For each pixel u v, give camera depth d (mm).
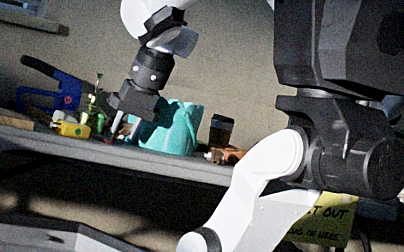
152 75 1975
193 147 2395
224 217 1841
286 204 1768
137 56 1988
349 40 1531
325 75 1600
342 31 1548
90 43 2549
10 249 669
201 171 2016
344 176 1550
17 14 2424
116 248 772
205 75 2714
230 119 2404
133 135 2054
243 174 1760
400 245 3118
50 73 2406
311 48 1603
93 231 794
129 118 2149
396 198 2385
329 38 1575
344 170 1546
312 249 2959
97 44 2558
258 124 2812
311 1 1599
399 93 1625
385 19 1682
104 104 2591
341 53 1545
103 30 2560
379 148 1515
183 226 2747
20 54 2467
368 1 1524
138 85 2001
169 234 2731
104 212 2632
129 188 2656
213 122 2409
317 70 1602
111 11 2563
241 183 1777
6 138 1814
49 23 2466
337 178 1570
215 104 2740
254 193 1719
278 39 1689
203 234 1855
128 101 2004
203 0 2680
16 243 778
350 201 2192
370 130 1580
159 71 1973
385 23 1557
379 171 1519
